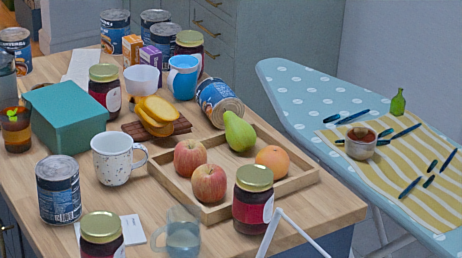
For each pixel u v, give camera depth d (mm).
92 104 1729
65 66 2085
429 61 3041
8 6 4729
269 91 2079
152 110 1740
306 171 1626
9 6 4705
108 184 1599
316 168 1638
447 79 2976
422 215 1615
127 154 1570
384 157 1808
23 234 1663
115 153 1547
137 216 1514
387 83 3302
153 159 1655
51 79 2015
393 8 3148
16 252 1761
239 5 3099
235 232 1493
